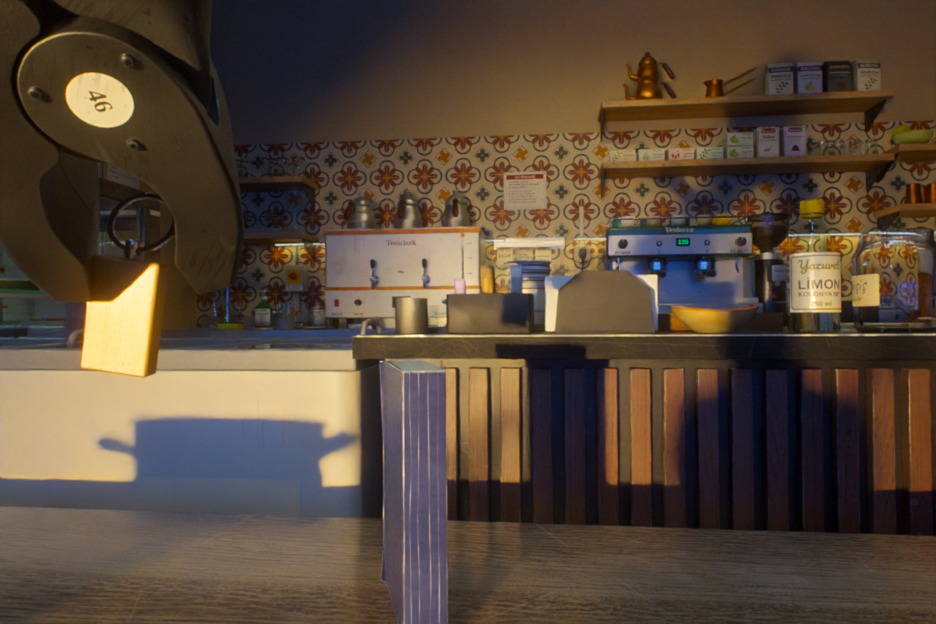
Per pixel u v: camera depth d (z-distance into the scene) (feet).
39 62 0.589
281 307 10.813
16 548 1.894
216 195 0.749
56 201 0.747
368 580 1.648
